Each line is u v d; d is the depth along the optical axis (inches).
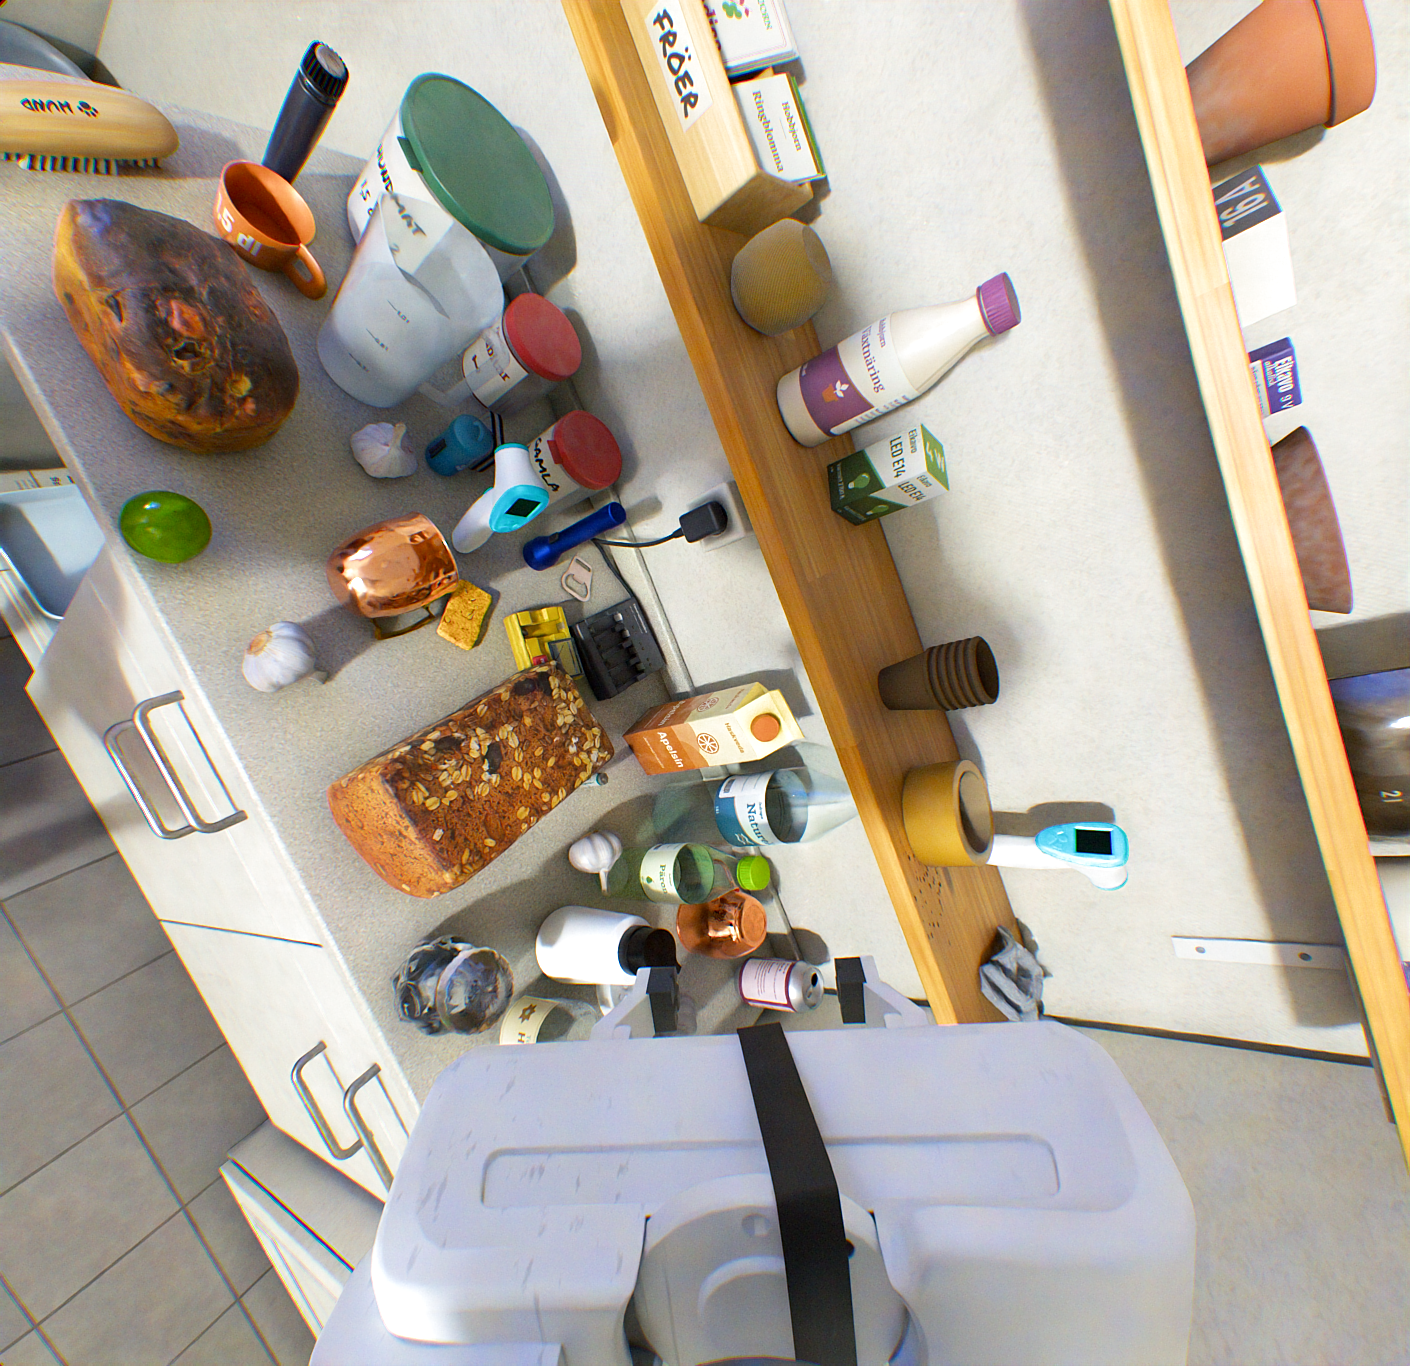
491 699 23.85
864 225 24.63
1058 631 25.75
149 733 23.41
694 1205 5.82
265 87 39.74
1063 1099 6.89
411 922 24.68
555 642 30.97
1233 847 25.03
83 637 29.23
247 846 26.53
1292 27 14.84
